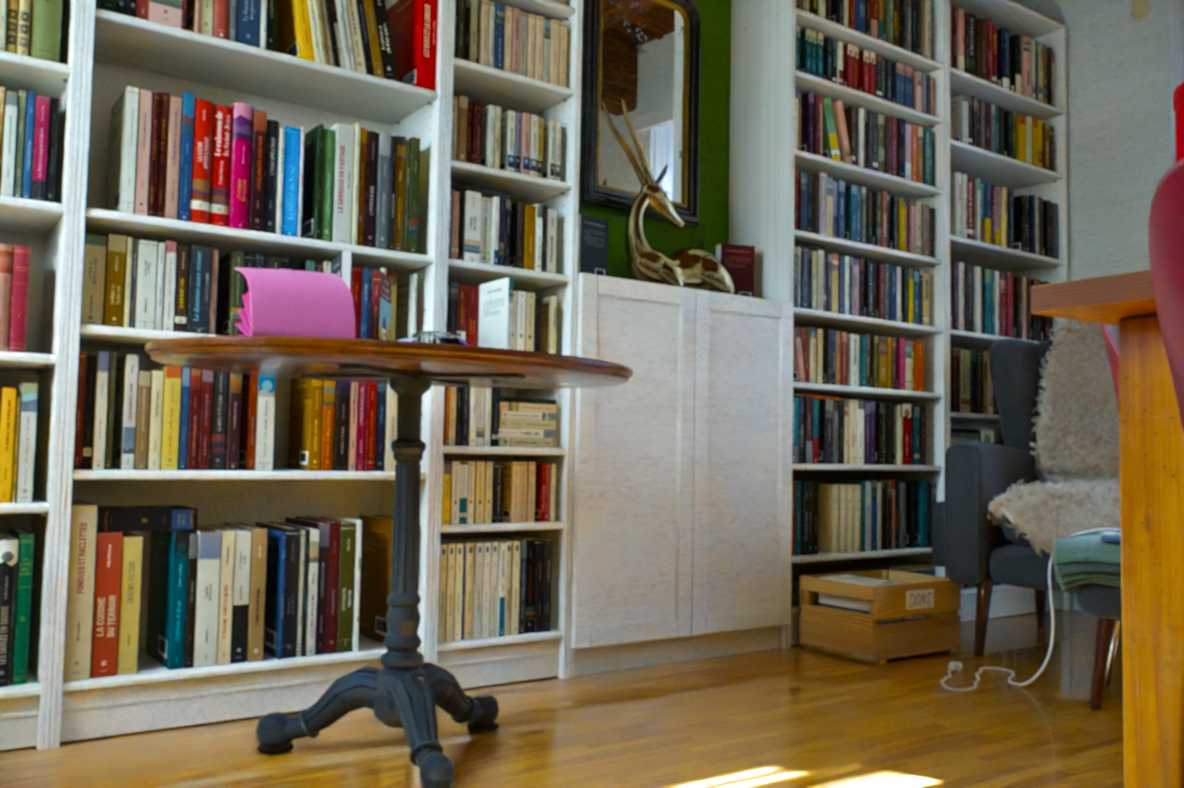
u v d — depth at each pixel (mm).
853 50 3411
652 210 2984
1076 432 3430
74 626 1976
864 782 1827
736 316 2991
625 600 2718
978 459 2997
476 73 2557
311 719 1921
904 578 3257
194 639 2119
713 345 2934
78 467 2007
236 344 1585
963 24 3779
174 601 2095
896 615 2918
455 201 2506
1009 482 3227
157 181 2113
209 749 1948
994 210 3865
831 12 3398
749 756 1971
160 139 2119
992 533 3068
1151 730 969
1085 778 1875
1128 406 1002
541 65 2668
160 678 2053
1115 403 3376
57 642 1945
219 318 2272
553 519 2638
